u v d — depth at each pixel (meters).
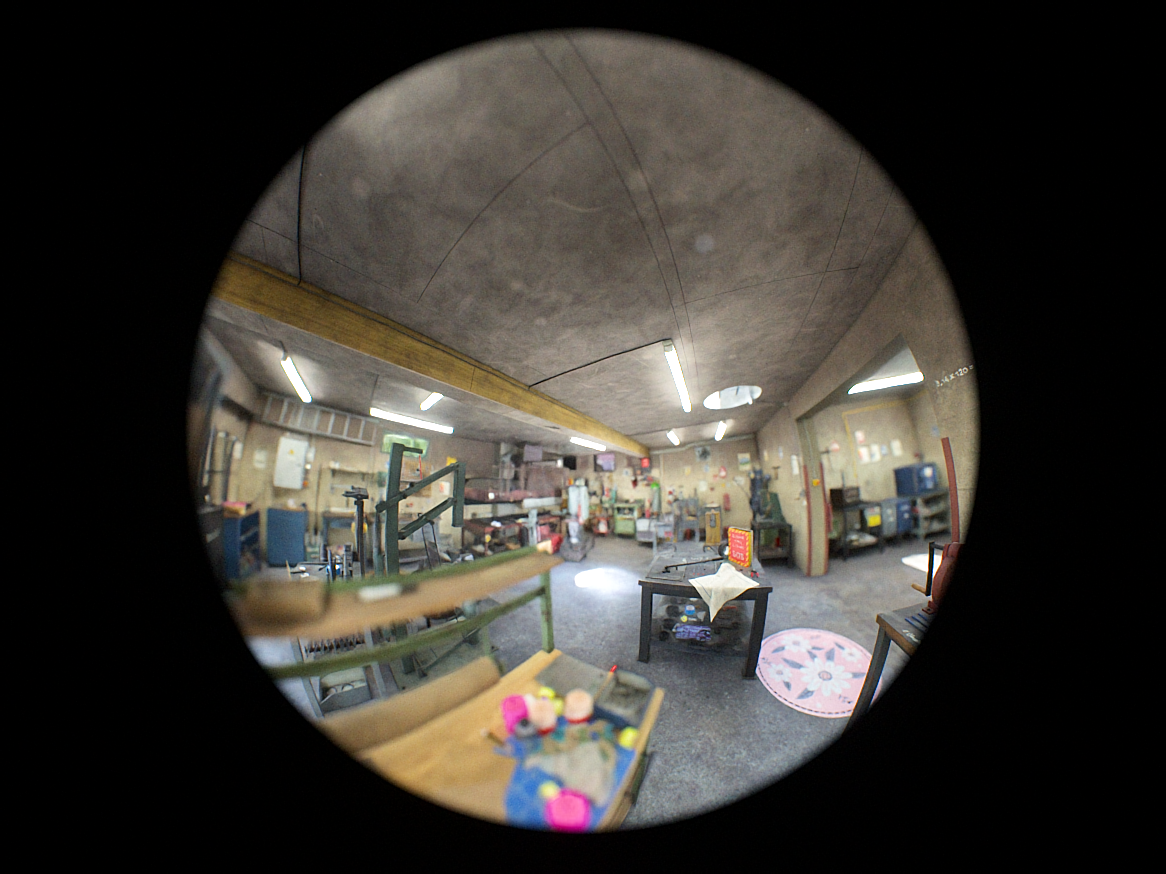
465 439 4.566
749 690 0.606
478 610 1.658
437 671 0.840
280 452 1.340
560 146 0.349
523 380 2.001
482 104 0.184
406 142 0.213
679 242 0.687
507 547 3.709
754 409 2.783
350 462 2.399
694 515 3.350
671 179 0.434
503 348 1.478
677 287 0.940
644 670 1.050
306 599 0.119
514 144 0.326
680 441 5.279
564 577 2.986
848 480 2.035
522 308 1.107
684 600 1.762
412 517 2.820
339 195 0.251
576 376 1.957
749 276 0.773
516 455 4.967
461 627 0.384
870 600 0.688
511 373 1.856
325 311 0.621
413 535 2.714
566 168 0.424
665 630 1.330
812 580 1.496
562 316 1.194
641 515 5.272
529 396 2.121
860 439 1.988
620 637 1.506
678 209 0.543
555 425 2.491
